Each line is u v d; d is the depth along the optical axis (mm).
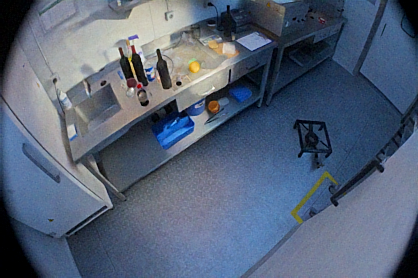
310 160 2069
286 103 2516
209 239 1654
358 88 2773
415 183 267
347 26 2554
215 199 1861
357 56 2701
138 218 1737
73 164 1207
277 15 1626
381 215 352
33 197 839
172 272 1475
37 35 835
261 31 1851
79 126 1225
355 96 2658
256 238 1651
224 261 1543
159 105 1306
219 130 2284
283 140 2211
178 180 1963
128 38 1332
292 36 1818
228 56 1564
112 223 1687
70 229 1397
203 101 1985
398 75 2231
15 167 646
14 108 575
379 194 457
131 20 1354
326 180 1932
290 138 2226
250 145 2179
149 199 1847
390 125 2354
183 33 1748
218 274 1477
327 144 2174
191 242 1636
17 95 633
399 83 2276
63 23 946
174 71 1470
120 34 1373
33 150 712
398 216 265
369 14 2047
